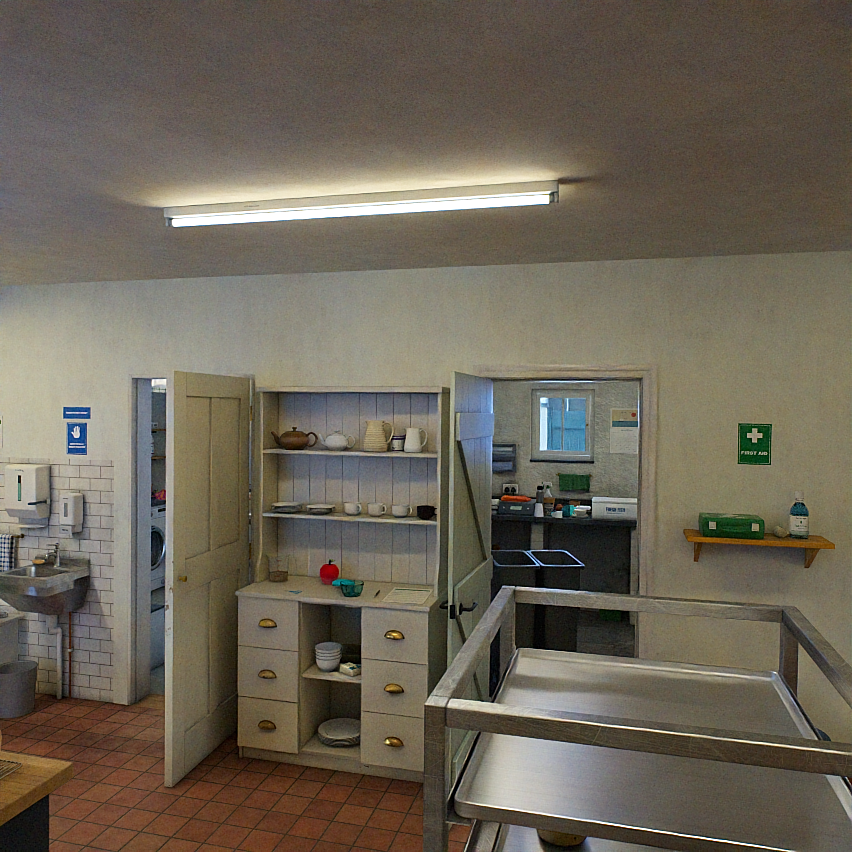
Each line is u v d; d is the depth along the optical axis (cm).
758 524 336.7
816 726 352.3
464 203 254.6
